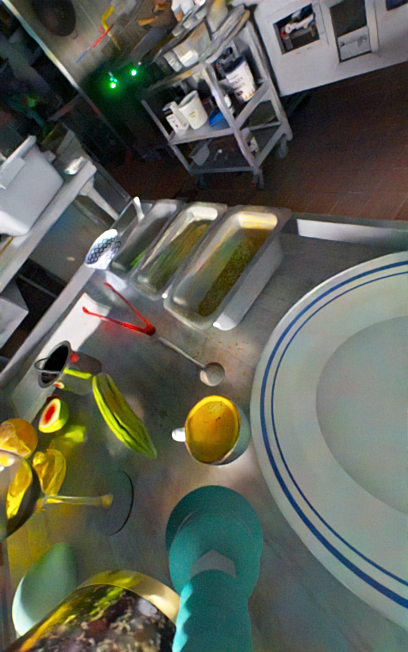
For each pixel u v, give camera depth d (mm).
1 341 1181
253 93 1646
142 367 447
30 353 720
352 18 1346
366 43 1279
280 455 205
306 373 231
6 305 1144
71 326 644
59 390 559
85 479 404
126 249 549
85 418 469
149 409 396
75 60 2903
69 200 1130
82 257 1941
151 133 2934
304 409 219
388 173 1404
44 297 2074
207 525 83
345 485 184
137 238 554
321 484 186
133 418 367
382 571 150
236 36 1599
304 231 374
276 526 246
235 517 89
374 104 1696
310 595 213
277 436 213
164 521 306
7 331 1181
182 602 67
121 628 177
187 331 427
